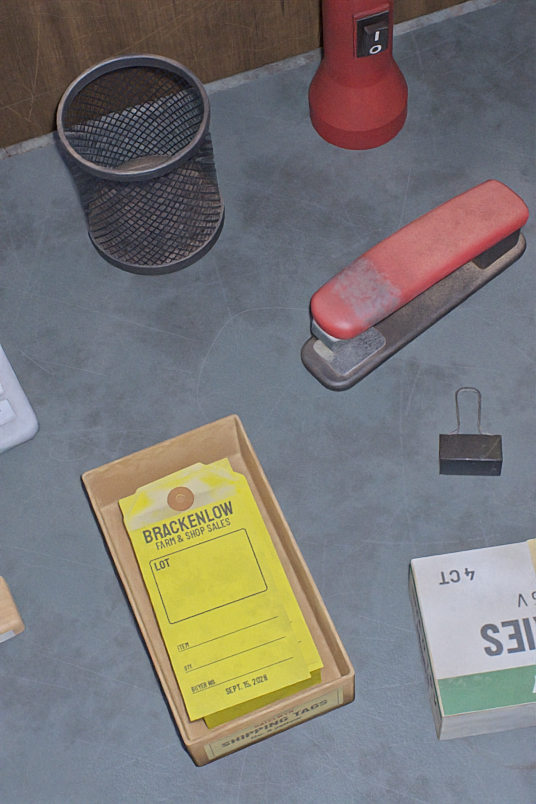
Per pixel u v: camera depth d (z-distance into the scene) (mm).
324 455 748
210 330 789
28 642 710
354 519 730
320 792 666
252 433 757
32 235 828
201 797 668
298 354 779
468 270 788
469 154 836
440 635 652
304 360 769
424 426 753
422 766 668
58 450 760
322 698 655
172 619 677
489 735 673
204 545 694
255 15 857
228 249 814
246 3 845
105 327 795
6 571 729
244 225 822
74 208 835
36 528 739
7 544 736
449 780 664
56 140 861
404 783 665
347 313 721
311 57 880
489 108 851
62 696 695
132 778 674
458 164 833
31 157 855
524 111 848
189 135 810
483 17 885
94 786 674
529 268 796
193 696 659
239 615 676
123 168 839
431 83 863
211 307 797
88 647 706
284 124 855
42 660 705
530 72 862
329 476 743
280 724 664
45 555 731
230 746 662
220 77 894
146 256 812
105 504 738
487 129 843
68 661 704
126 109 870
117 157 851
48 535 737
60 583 724
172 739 682
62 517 741
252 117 859
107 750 681
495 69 865
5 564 730
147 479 733
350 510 733
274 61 898
